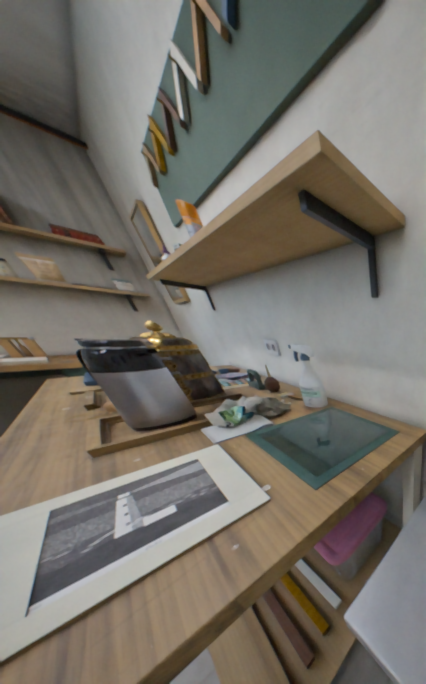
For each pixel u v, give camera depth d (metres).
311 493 0.364
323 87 0.416
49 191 1.421
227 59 0.500
